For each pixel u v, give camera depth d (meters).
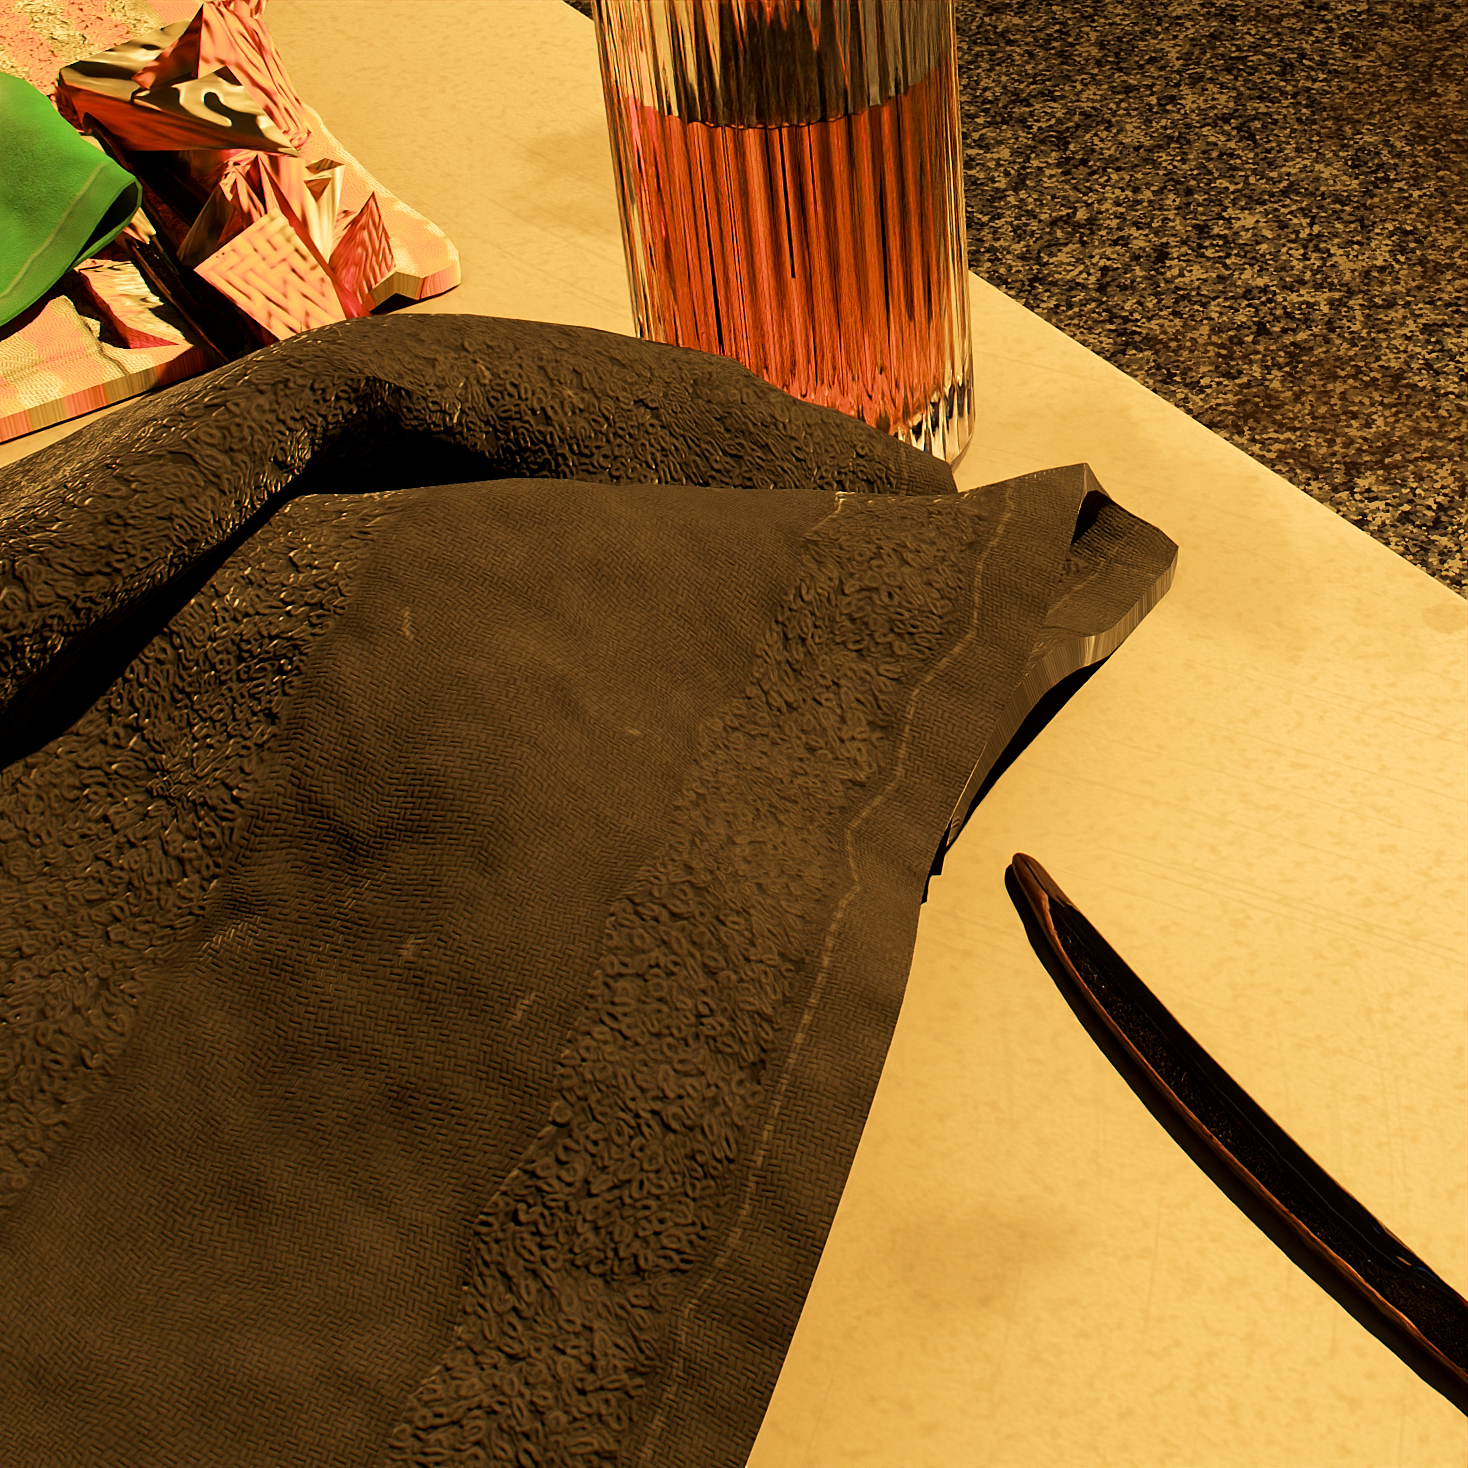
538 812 0.334
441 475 0.384
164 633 0.351
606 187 0.538
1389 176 2.026
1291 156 2.051
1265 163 2.044
